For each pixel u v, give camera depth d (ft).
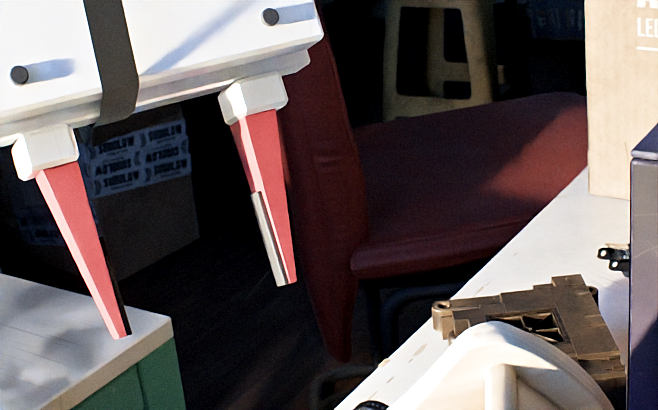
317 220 4.862
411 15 15.159
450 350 1.195
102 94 1.161
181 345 7.359
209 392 6.794
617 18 2.703
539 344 1.186
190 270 8.405
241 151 1.295
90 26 1.146
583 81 11.904
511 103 6.265
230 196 8.932
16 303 2.728
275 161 1.271
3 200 8.770
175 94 1.236
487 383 1.142
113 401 2.477
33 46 1.137
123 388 2.502
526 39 13.620
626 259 2.322
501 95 9.841
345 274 4.979
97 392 2.435
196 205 9.155
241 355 7.182
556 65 12.520
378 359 6.740
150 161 8.385
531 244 2.674
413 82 10.797
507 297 2.061
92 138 7.879
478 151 5.724
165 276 8.342
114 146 8.086
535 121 5.901
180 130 8.583
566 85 11.821
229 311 7.753
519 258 2.610
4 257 8.882
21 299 2.746
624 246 2.345
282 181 1.272
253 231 8.980
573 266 2.548
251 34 1.233
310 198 4.817
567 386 1.168
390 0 9.928
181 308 7.847
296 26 1.256
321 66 4.568
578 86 11.758
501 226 4.908
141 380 2.548
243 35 1.230
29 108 1.130
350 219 4.858
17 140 1.186
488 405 1.102
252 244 8.752
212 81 1.254
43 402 2.291
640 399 1.437
